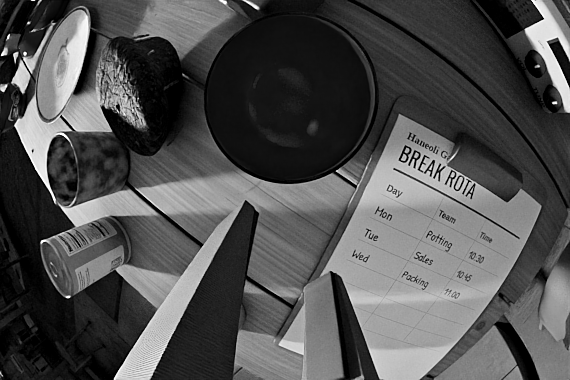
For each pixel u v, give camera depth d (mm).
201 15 216
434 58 183
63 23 242
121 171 253
